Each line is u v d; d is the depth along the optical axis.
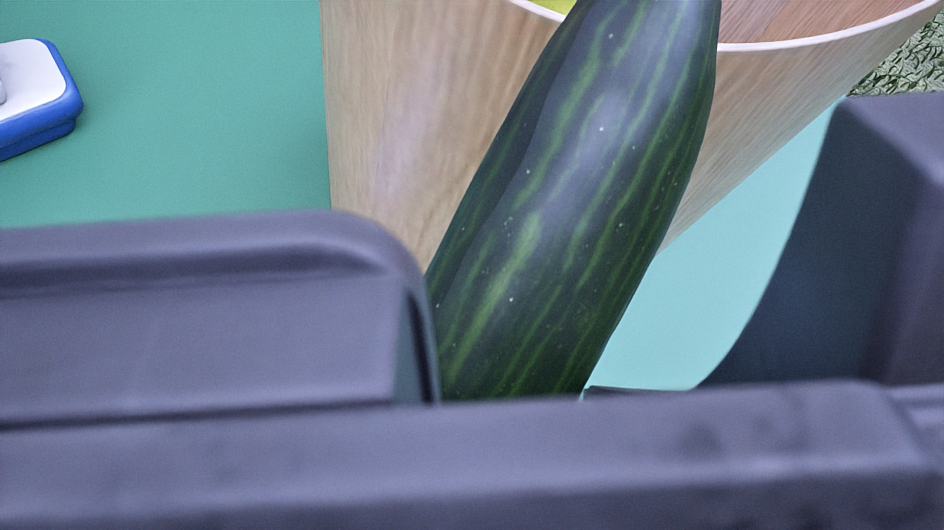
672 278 0.562
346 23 0.295
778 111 0.258
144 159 0.511
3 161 0.489
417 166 0.325
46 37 0.534
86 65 0.532
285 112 0.550
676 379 0.527
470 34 0.240
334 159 0.418
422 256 0.397
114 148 0.510
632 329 0.536
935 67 1.967
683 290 0.559
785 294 0.054
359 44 0.294
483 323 0.129
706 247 0.580
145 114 0.525
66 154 0.500
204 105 0.538
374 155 0.349
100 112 0.519
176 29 0.561
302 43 0.580
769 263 0.587
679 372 0.530
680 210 0.330
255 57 0.565
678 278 0.563
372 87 0.307
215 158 0.523
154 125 0.523
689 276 0.566
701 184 0.305
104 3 0.557
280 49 0.573
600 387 0.136
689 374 0.531
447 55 0.254
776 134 0.281
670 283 0.559
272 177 0.526
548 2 0.460
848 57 0.235
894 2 0.311
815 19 0.372
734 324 0.556
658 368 0.528
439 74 0.265
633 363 0.525
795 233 0.052
